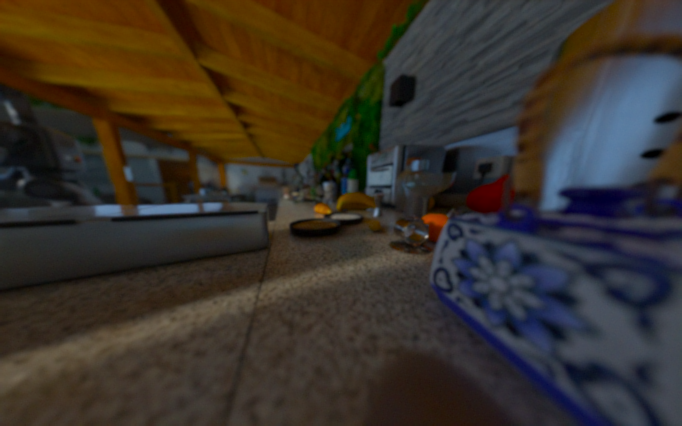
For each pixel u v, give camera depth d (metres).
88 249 0.239
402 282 0.205
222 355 0.128
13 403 0.117
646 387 0.078
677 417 0.074
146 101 3.270
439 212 0.724
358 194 0.718
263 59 2.126
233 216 0.281
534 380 0.112
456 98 0.867
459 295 0.145
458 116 0.858
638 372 0.079
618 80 0.200
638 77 0.191
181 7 1.774
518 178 0.114
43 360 0.140
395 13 1.473
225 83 2.780
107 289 0.216
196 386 0.113
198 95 2.828
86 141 7.001
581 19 0.573
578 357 0.092
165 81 2.692
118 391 0.115
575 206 0.122
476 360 0.126
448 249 0.156
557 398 0.103
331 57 1.771
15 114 1.168
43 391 0.121
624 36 0.101
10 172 1.336
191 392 0.110
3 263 0.222
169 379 0.118
